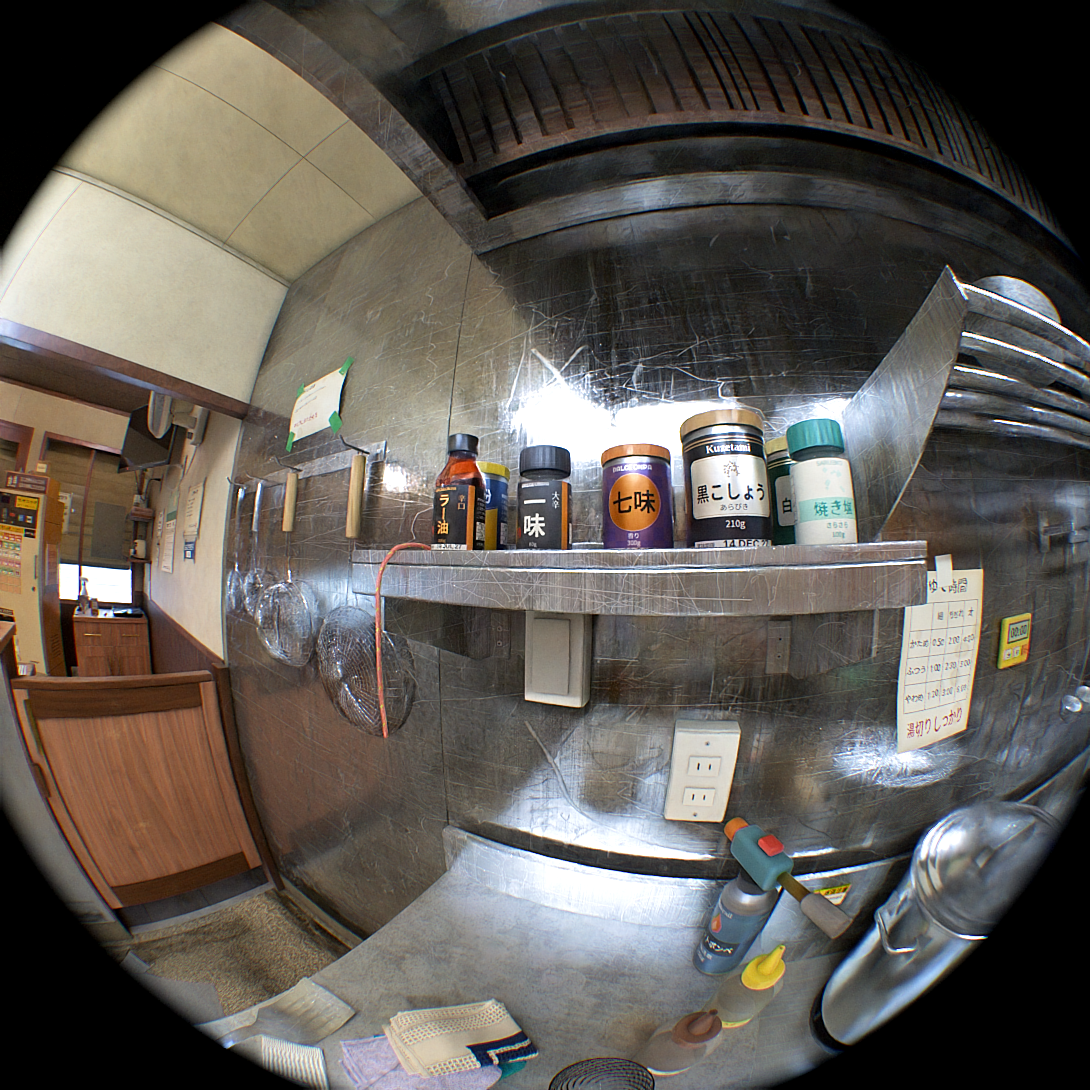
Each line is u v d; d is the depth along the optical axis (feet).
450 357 1.846
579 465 1.485
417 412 1.884
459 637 1.325
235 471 2.931
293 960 1.207
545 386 1.591
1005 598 0.641
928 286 0.835
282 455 2.471
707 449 0.788
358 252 2.584
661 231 1.447
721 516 0.754
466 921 1.001
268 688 2.291
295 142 1.365
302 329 2.725
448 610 1.272
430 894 1.156
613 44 0.690
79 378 2.851
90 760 0.945
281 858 2.277
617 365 1.468
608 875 1.093
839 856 0.784
